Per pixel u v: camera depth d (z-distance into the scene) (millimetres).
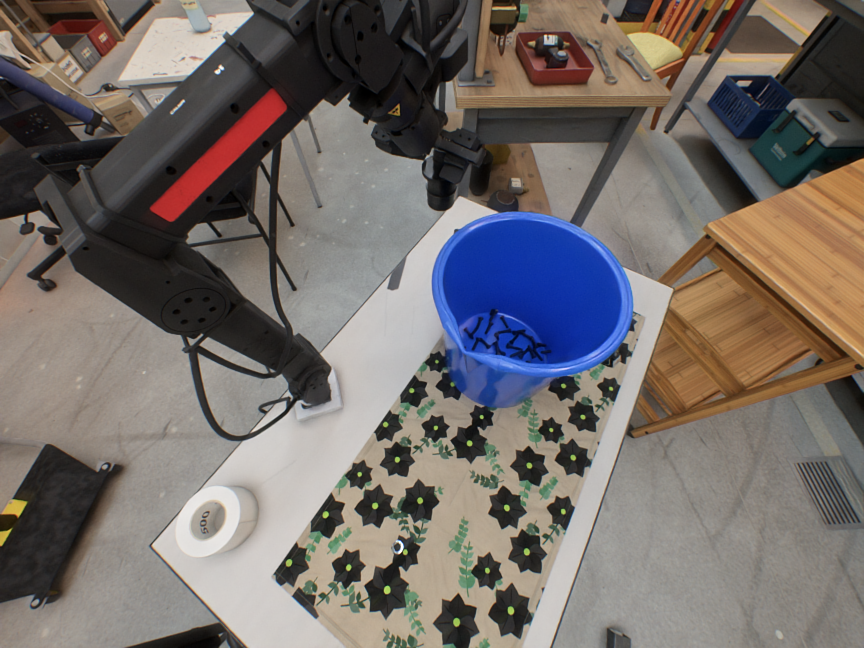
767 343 916
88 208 204
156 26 1477
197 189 228
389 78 262
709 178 2082
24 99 1959
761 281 710
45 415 1327
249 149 234
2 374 1412
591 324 492
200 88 211
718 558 1106
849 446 1286
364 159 2151
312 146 2218
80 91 2353
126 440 1283
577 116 937
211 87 208
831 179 806
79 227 193
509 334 684
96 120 2163
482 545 510
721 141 1918
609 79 897
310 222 1868
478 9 746
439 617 468
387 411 613
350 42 224
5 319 1547
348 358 664
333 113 2416
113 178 206
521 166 1787
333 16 215
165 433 1297
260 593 480
